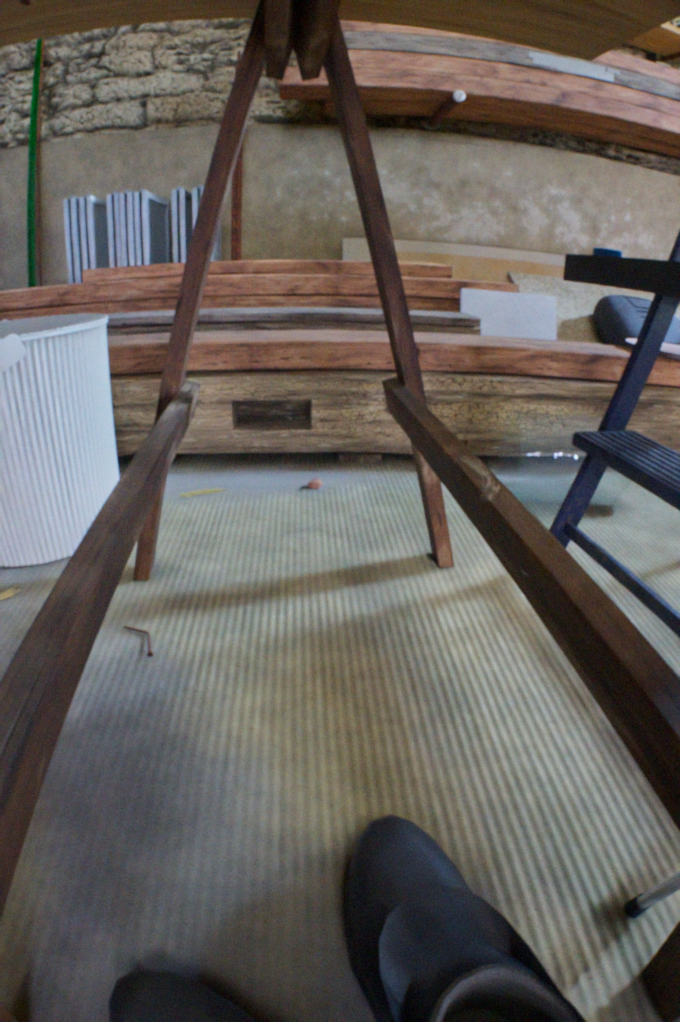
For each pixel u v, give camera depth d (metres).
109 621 0.620
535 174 1.804
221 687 0.533
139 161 1.691
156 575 0.720
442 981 0.219
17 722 0.162
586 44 0.498
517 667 0.566
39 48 1.428
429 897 0.270
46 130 1.608
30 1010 0.224
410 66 1.345
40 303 1.399
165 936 0.294
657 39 1.426
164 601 0.666
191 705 0.506
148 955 0.279
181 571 0.733
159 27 1.501
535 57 1.332
